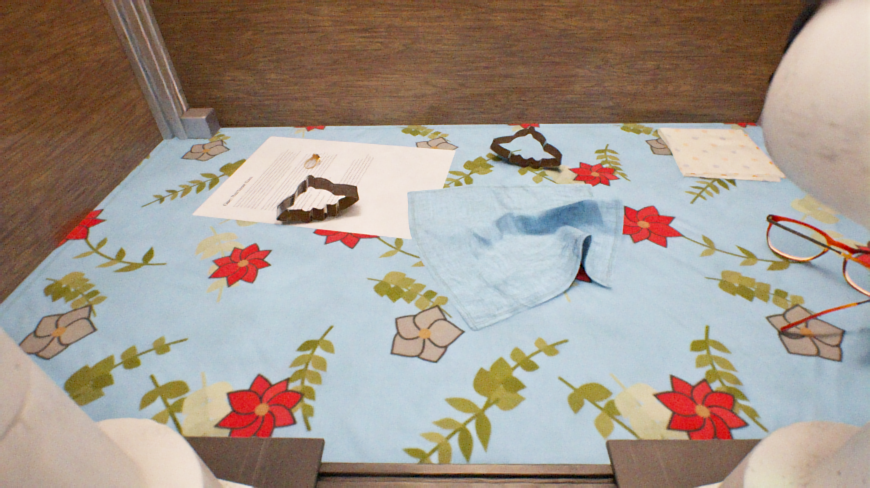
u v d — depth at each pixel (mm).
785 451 228
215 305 448
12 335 423
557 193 582
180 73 690
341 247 511
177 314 440
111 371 391
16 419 143
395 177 620
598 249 498
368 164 648
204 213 565
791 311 428
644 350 398
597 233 509
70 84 540
